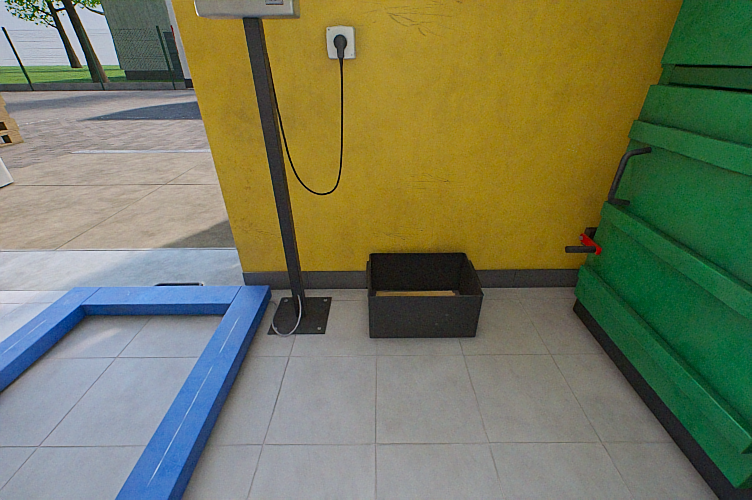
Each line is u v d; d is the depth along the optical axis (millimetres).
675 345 846
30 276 1598
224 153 1189
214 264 1679
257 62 871
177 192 2593
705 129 763
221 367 1029
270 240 1372
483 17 988
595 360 1132
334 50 985
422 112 1122
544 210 1308
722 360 730
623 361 1074
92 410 984
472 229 1350
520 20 992
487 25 998
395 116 1128
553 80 1074
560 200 1287
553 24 997
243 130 1149
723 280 702
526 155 1197
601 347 1183
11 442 903
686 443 855
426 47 1026
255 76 888
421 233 1358
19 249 1827
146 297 1335
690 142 774
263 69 880
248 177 1235
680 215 829
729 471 717
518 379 1068
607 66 1054
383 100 1102
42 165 3289
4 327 1293
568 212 1313
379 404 995
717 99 736
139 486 744
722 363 730
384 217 1321
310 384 1057
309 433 919
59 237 1948
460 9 977
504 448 880
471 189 1262
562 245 1390
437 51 1032
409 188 1259
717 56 740
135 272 1621
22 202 2434
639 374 1008
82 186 2733
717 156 713
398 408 983
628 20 993
